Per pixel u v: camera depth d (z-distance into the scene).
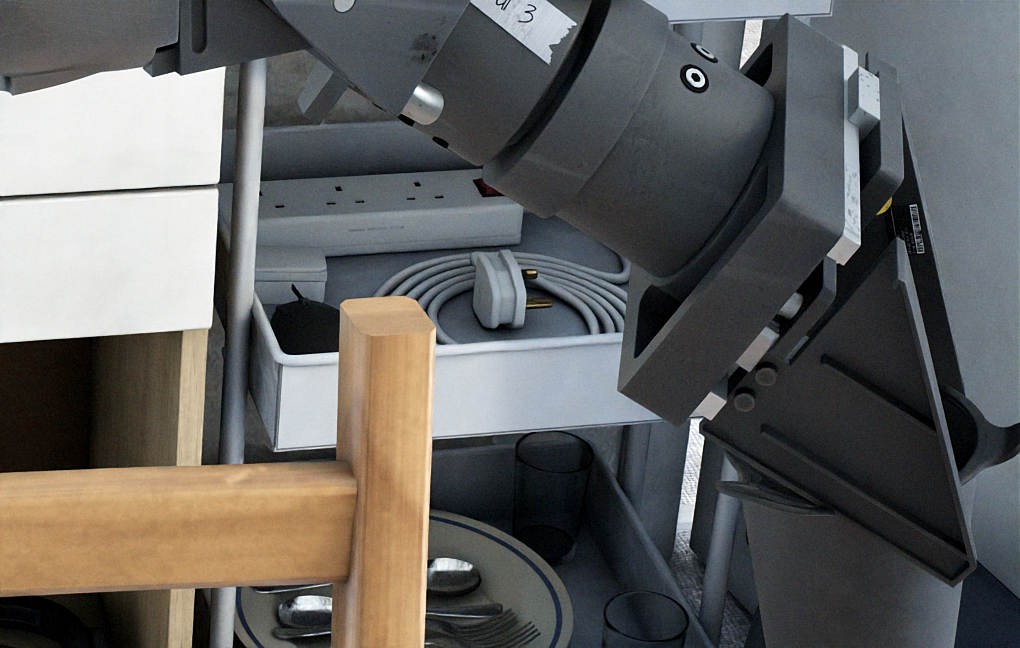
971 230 2.150
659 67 0.750
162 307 1.946
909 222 0.814
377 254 2.245
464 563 2.350
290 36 0.701
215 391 2.428
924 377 0.736
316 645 2.267
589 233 0.770
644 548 2.340
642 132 0.746
